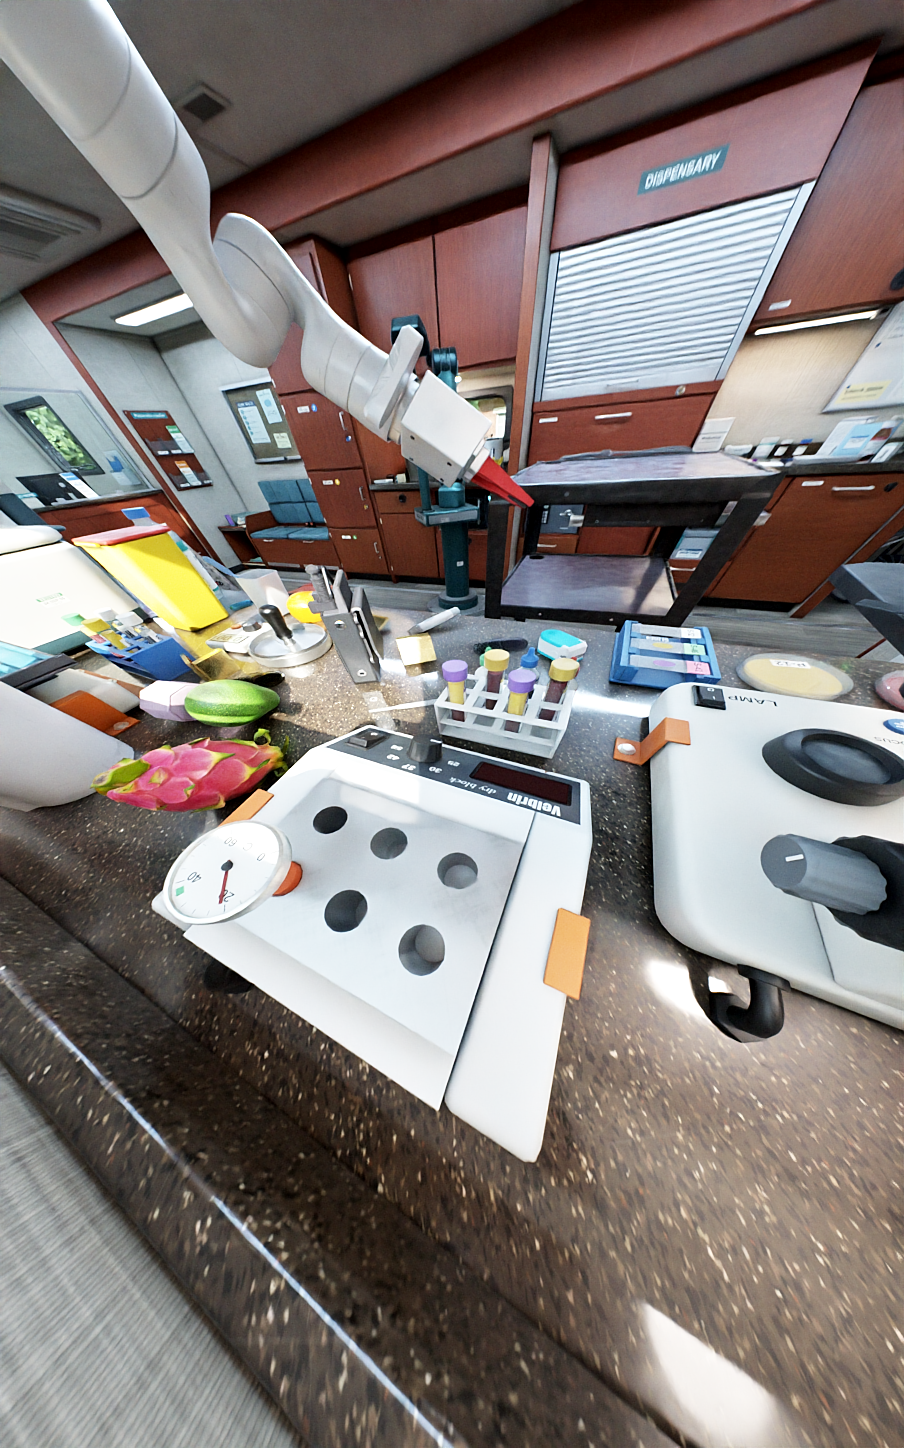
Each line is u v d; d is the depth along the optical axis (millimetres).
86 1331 82
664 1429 97
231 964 132
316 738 338
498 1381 91
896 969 116
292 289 296
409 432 345
